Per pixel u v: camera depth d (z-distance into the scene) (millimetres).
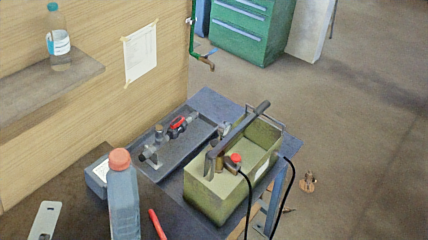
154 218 1339
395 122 2970
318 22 3412
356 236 2209
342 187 2462
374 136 2839
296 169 2567
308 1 3405
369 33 4107
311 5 3399
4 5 1091
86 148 1605
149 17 1593
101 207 1393
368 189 2460
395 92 3274
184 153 1762
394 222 2297
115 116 1673
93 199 1420
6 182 1348
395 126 2934
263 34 3320
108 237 1301
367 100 3177
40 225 1334
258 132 1770
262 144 1781
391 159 2668
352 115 3021
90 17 1347
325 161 2630
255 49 3443
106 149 1621
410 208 2379
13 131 1285
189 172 1472
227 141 1441
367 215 2316
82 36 1352
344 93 3248
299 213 2300
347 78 3426
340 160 2641
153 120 1922
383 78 3436
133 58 1615
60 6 1234
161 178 1605
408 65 3613
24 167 1384
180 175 1664
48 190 1454
